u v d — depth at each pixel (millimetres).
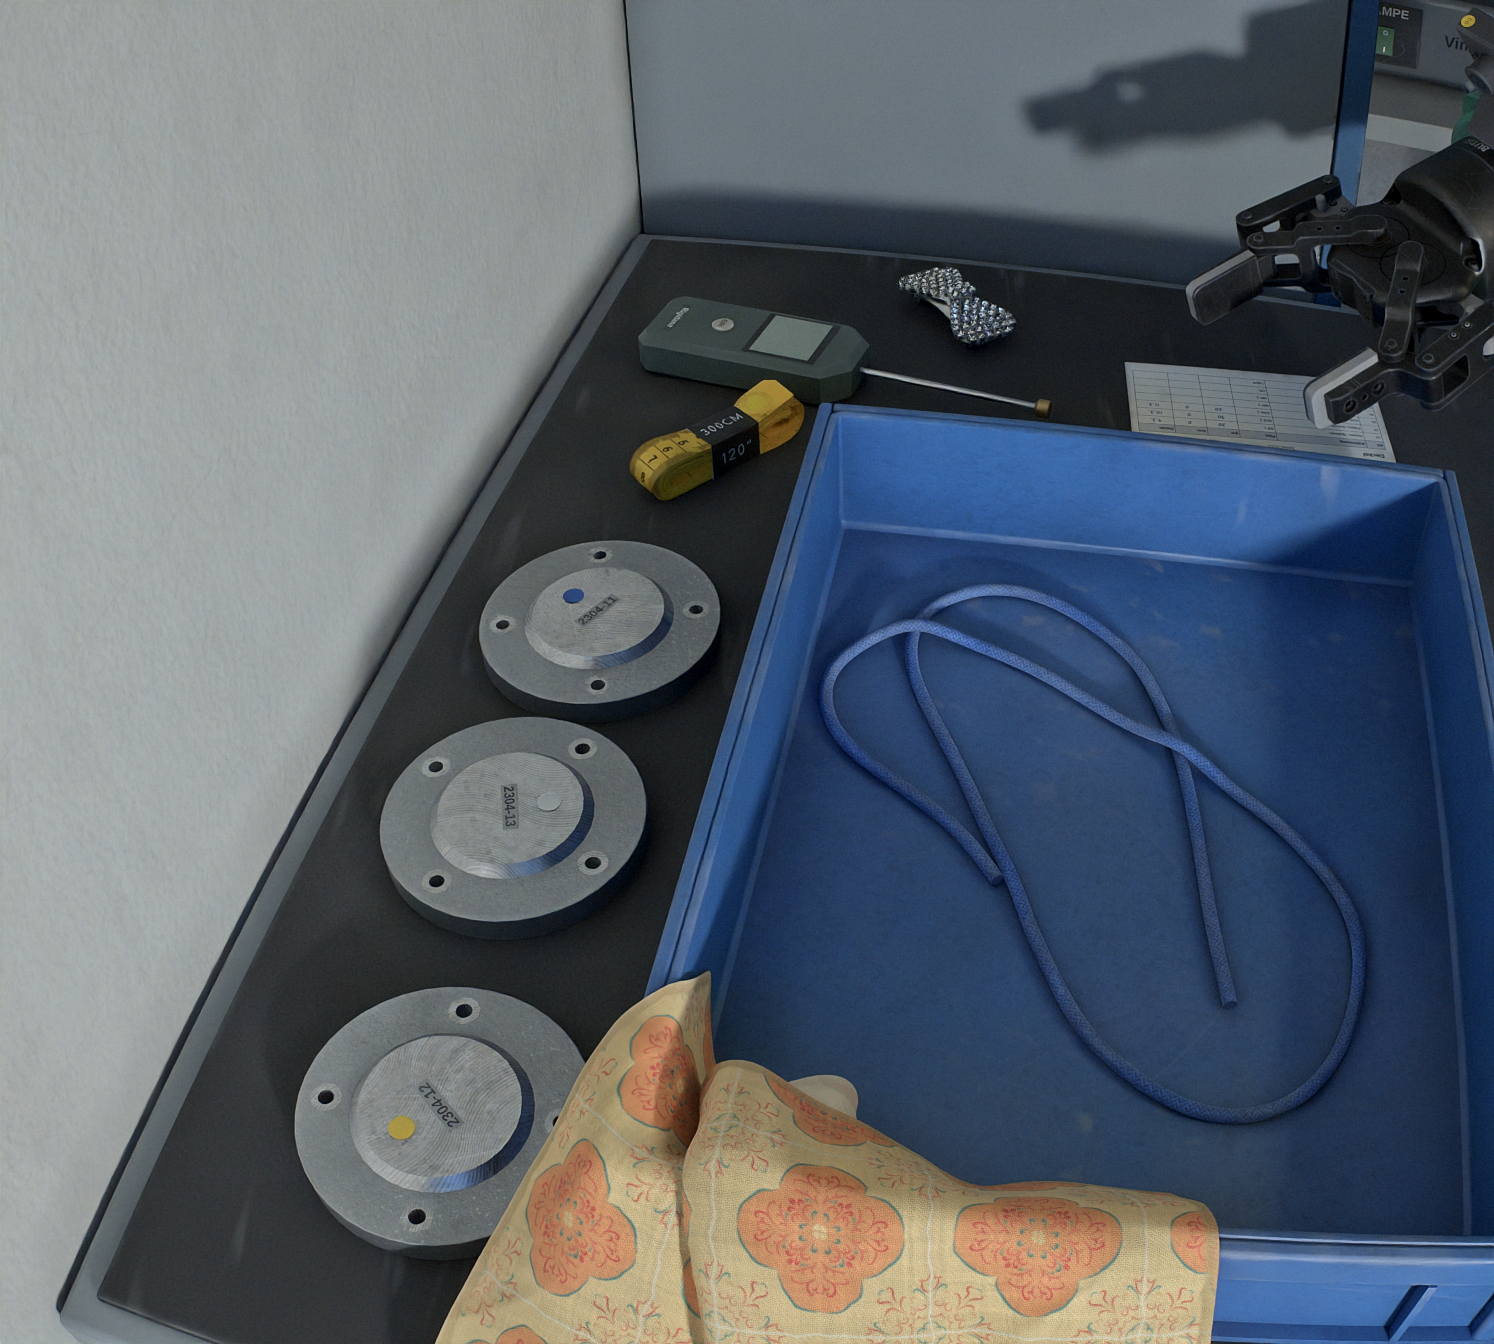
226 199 553
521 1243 477
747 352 872
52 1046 502
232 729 618
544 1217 473
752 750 603
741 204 1026
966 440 732
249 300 584
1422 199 664
